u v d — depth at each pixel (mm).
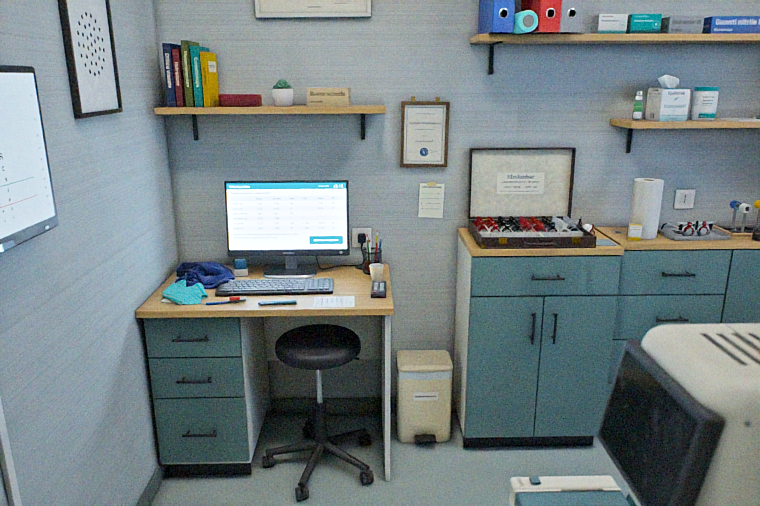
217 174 2545
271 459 2453
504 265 2314
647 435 669
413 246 2654
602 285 2347
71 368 1676
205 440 2311
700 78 2486
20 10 1444
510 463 2490
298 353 2206
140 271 2192
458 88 2473
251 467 2429
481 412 2487
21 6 1448
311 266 2591
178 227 2604
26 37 1468
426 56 2435
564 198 2583
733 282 2431
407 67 2445
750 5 2412
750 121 2347
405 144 2519
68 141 1671
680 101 2347
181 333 2186
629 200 2622
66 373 1648
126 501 2047
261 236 2466
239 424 2295
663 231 2543
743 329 709
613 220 2645
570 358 2429
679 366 650
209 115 2478
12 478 1367
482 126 2518
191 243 2625
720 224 2662
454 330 2771
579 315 2378
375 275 2416
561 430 2520
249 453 2353
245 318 2287
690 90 2498
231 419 2289
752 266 2414
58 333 1607
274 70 2435
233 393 2259
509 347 2409
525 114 2509
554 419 2505
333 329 2418
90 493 1783
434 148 2526
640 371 705
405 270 2684
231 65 2426
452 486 2349
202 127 2490
